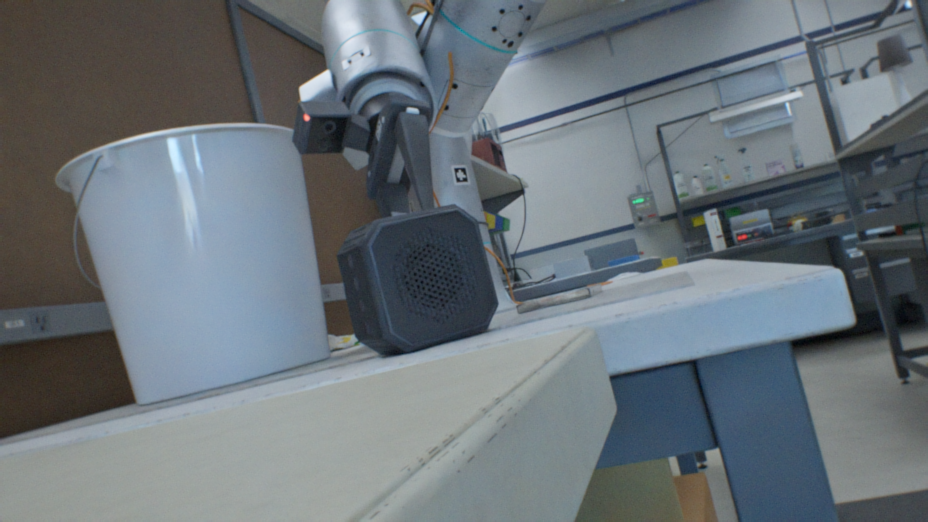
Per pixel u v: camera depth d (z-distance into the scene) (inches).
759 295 16.08
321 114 26.73
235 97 74.86
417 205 51.58
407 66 28.95
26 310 41.95
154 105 62.16
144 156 31.73
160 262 31.83
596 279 90.25
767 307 16.04
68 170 33.29
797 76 246.01
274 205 33.85
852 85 149.53
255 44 81.79
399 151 27.29
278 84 84.58
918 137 237.38
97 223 32.76
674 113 255.40
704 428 17.61
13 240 45.65
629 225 259.08
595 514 49.70
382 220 22.38
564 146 264.53
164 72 64.64
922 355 157.16
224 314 32.07
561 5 249.18
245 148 33.17
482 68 32.84
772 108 247.44
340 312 84.93
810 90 245.07
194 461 8.37
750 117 249.08
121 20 60.84
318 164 89.21
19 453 20.94
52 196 49.43
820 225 218.96
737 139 250.52
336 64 30.37
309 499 4.76
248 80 77.50
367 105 28.50
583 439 10.65
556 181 265.25
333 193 91.18
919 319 237.33
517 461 7.06
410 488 4.75
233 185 32.64
